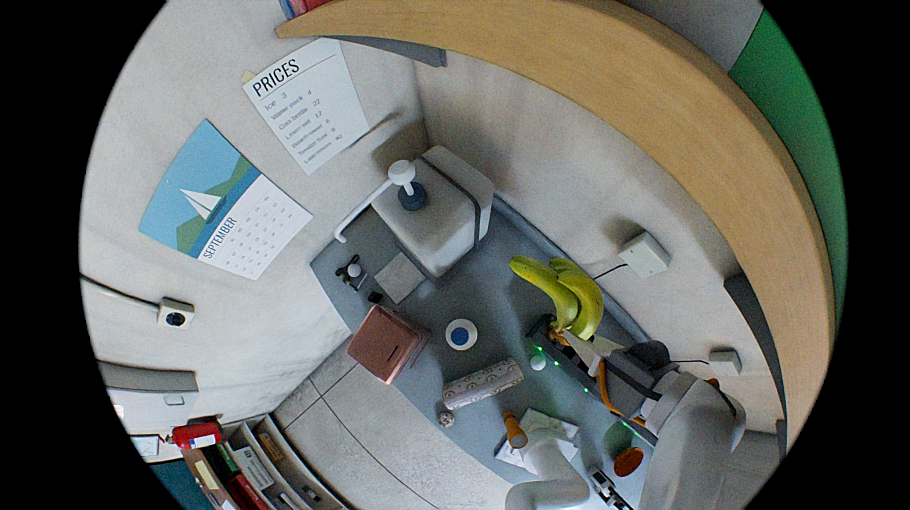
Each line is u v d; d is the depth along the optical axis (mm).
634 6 91
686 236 241
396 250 673
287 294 659
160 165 117
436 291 624
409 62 432
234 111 212
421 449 1106
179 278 242
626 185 293
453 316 598
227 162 258
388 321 420
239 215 349
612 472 366
